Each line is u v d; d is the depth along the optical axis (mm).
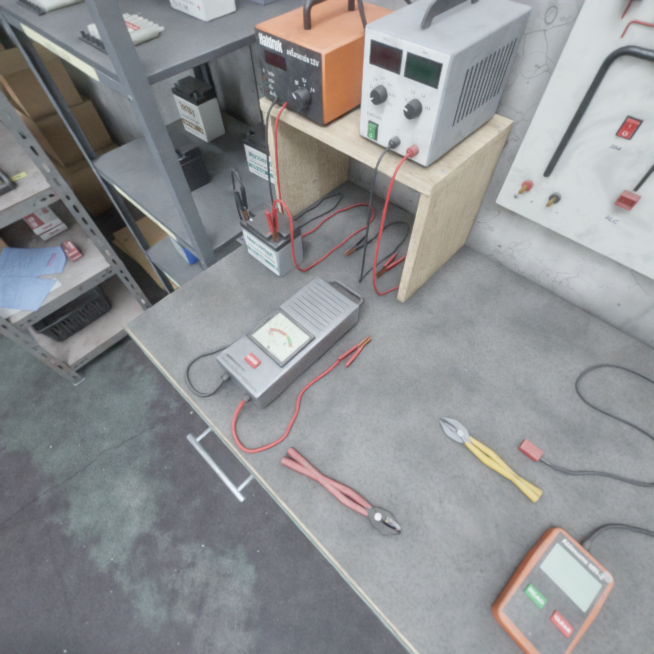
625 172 533
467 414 623
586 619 452
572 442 594
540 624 450
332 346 701
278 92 623
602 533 524
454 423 605
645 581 493
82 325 1617
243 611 1167
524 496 552
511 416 620
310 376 668
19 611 1179
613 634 464
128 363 1665
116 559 1251
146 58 581
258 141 902
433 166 544
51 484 1388
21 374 1645
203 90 1000
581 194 592
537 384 650
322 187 919
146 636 1138
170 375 675
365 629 1137
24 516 1330
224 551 1258
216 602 1181
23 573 1235
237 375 603
